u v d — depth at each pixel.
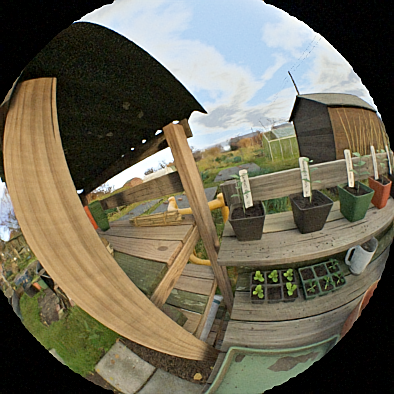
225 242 0.317
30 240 0.052
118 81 0.155
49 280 0.946
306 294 0.234
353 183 0.152
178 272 0.297
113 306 0.105
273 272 0.379
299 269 0.336
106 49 0.085
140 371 0.355
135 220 0.534
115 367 0.332
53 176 0.083
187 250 0.356
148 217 0.504
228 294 0.561
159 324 0.153
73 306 1.092
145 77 0.188
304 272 0.316
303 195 0.248
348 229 0.138
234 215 0.300
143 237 0.441
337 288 0.166
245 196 0.316
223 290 0.551
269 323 0.241
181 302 0.438
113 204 0.762
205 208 0.437
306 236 0.207
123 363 0.411
